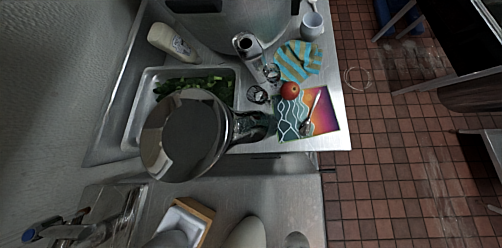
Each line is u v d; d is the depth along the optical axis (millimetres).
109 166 331
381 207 1069
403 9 1092
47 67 248
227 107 118
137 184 264
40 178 238
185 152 102
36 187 234
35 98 236
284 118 385
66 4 272
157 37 301
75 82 281
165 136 107
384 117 1271
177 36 347
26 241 173
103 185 264
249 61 273
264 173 293
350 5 1668
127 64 340
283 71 423
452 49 804
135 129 334
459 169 1141
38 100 238
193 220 218
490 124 1245
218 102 104
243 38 298
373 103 1311
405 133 1228
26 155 226
